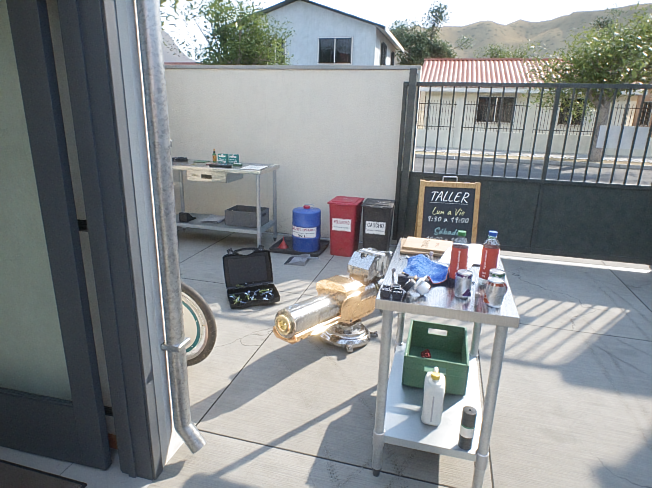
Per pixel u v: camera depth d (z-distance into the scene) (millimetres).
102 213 1548
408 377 2161
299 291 3822
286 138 5207
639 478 1951
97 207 1545
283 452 2046
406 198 4856
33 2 1384
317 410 2334
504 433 2202
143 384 1741
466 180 4752
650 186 4302
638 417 2343
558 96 4297
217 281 3992
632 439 2183
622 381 2654
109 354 1738
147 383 1752
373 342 3023
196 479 1887
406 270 1913
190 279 4022
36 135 1517
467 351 2184
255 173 4510
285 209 5459
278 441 2112
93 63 1406
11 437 1993
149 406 1780
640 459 2058
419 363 2125
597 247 4594
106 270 1612
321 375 2638
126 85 1491
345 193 5202
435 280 1836
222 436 2135
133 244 1588
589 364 2825
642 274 4435
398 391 2143
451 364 2083
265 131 5250
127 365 1729
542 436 2188
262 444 2093
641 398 2500
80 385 1803
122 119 1472
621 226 4481
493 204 4747
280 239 5134
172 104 5469
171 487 1845
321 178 5229
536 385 2594
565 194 4535
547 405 2420
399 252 2195
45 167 1546
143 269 1675
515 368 2760
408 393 2130
